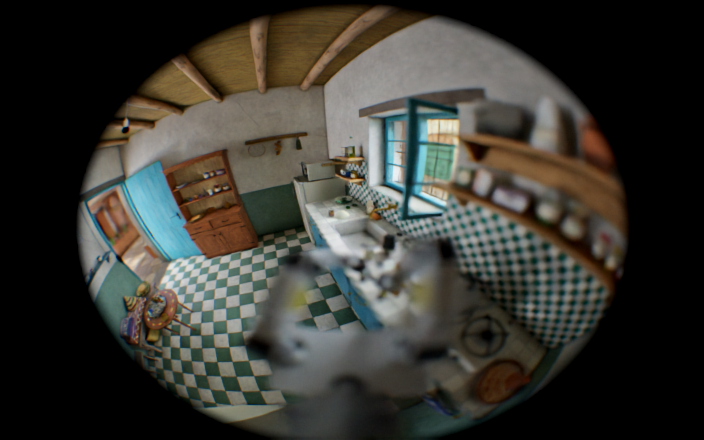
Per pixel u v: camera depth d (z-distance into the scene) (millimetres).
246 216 2371
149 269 1693
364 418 83
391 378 249
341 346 355
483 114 330
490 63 191
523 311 478
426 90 599
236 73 702
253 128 1714
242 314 1379
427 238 323
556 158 192
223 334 1086
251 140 1802
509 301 574
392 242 1077
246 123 1618
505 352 363
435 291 274
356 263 679
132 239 2447
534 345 307
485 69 242
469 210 751
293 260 390
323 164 1838
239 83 964
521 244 512
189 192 1765
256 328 267
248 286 1765
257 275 1949
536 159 339
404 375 253
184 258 2139
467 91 413
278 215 2727
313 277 402
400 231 1397
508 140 327
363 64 813
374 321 923
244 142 1788
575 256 191
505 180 520
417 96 672
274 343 245
